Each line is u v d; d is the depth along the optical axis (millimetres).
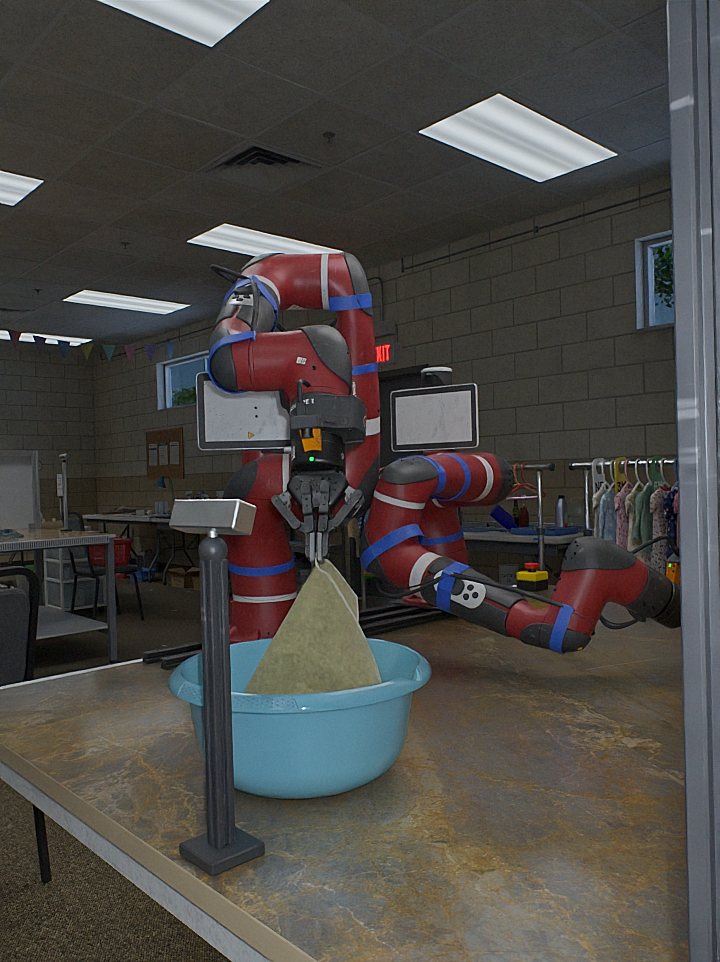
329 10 3067
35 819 2229
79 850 2406
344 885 680
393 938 600
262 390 1122
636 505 2811
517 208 5439
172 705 1238
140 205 5166
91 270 6721
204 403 1602
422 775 922
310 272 1417
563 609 1263
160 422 9826
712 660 361
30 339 9810
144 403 10128
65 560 6567
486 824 789
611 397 5220
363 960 574
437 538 1962
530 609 1312
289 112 3915
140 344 10164
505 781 898
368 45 3324
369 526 1517
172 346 9313
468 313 6104
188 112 3883
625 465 2914
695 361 356
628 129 4220
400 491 1478
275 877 696
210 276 7028
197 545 9245
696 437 357
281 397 1123
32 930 1981
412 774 926
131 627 6064
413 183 4918
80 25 3119
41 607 5720
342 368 1081
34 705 1260
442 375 1985
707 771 359
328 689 984
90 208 5202
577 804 831
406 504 1482
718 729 360
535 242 5627
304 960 586
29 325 8970
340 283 1418
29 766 1003
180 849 740
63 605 6546
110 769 970
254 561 1567
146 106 3804
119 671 1470
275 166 4671
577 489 5430
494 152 4461
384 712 854
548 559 5623
